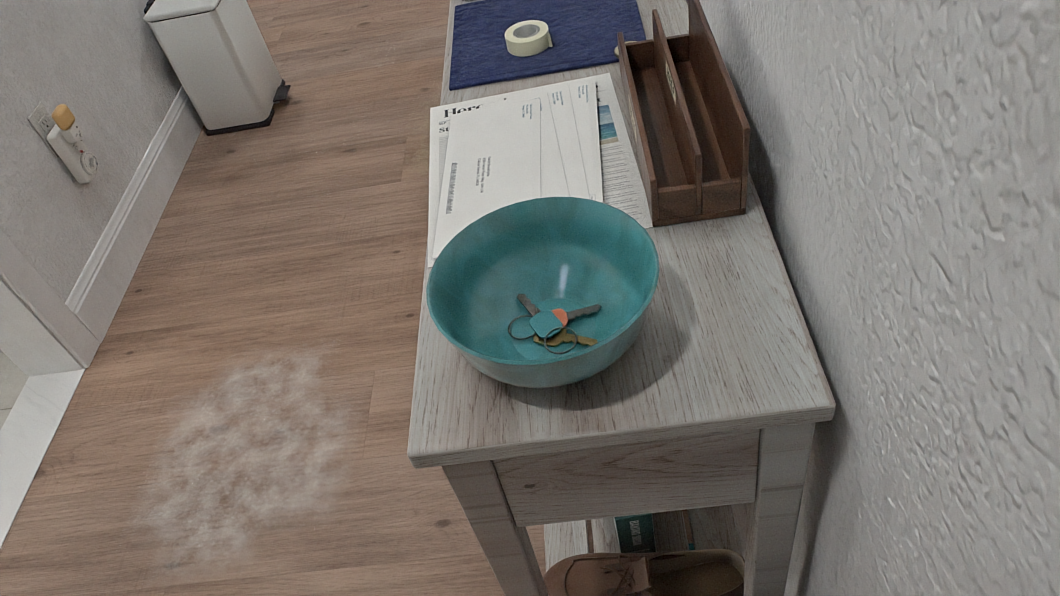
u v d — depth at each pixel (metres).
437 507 1.470
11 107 1.783
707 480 0.666
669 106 0.804
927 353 0.426
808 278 0.655
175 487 1.608
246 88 2.456
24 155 1.803
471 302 0.655
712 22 0.935
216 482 1.599
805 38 0.570
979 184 0.343
